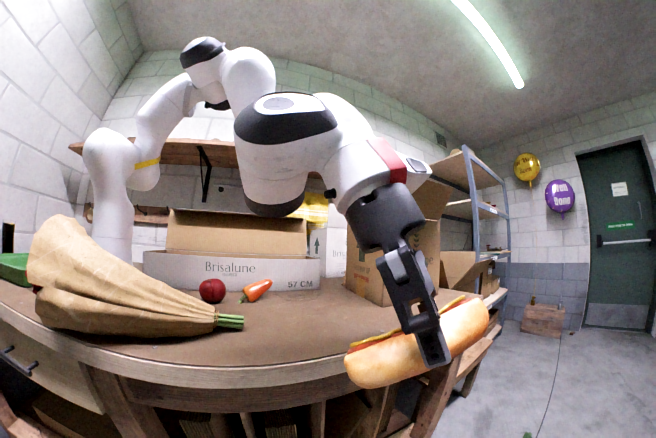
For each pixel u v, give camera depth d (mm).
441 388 370
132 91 603
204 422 175
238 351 192
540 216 1274
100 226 208
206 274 441
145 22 361
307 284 559
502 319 1248
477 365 663
